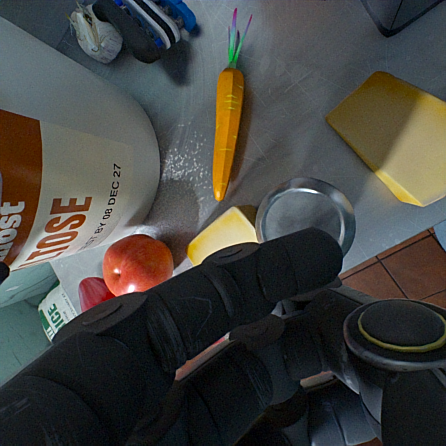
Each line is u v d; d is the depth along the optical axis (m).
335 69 0.240
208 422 0.065
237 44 0.266
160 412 0.065
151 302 0.064
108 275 0.278
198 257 0.304
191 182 0.311
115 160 0.248
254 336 0.084
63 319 1.195
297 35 0.249
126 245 0.279
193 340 0.063
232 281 0.073
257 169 0.278
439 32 0.210
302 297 0.095
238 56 0.273
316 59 0.245
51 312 1.224
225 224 0.248
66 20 0.349
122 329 0.055
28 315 1.376
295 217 0.159
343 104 0.237
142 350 0.057
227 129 0.256
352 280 1.063
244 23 0.267
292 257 0.076
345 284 1.075
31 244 0.205
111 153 0.242
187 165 0.310
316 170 0.255
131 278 0.265
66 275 0.417
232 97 0.251
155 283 0.276
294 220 0.159
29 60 0.185
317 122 0.250
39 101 0.181
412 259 0.973
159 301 0.064
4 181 0.163
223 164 0.262
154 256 0.277
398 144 0.200
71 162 0.203
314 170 0.256
